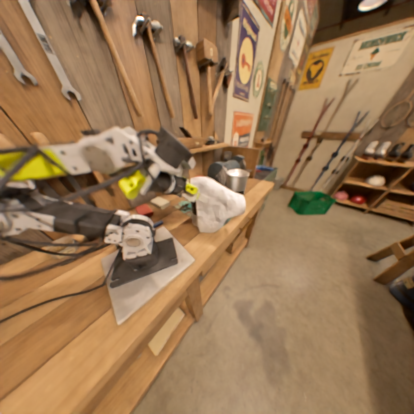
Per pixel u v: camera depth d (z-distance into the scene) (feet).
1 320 0.979
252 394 2.308
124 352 0.870
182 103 2.290
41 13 1.040
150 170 0.754
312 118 7.512
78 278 1.274
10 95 1.069
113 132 0.583
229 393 2.315
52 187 1.459
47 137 1.296
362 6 9.543
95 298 1.129
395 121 5.818
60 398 0.717
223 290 3.758
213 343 2.843
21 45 1.026
